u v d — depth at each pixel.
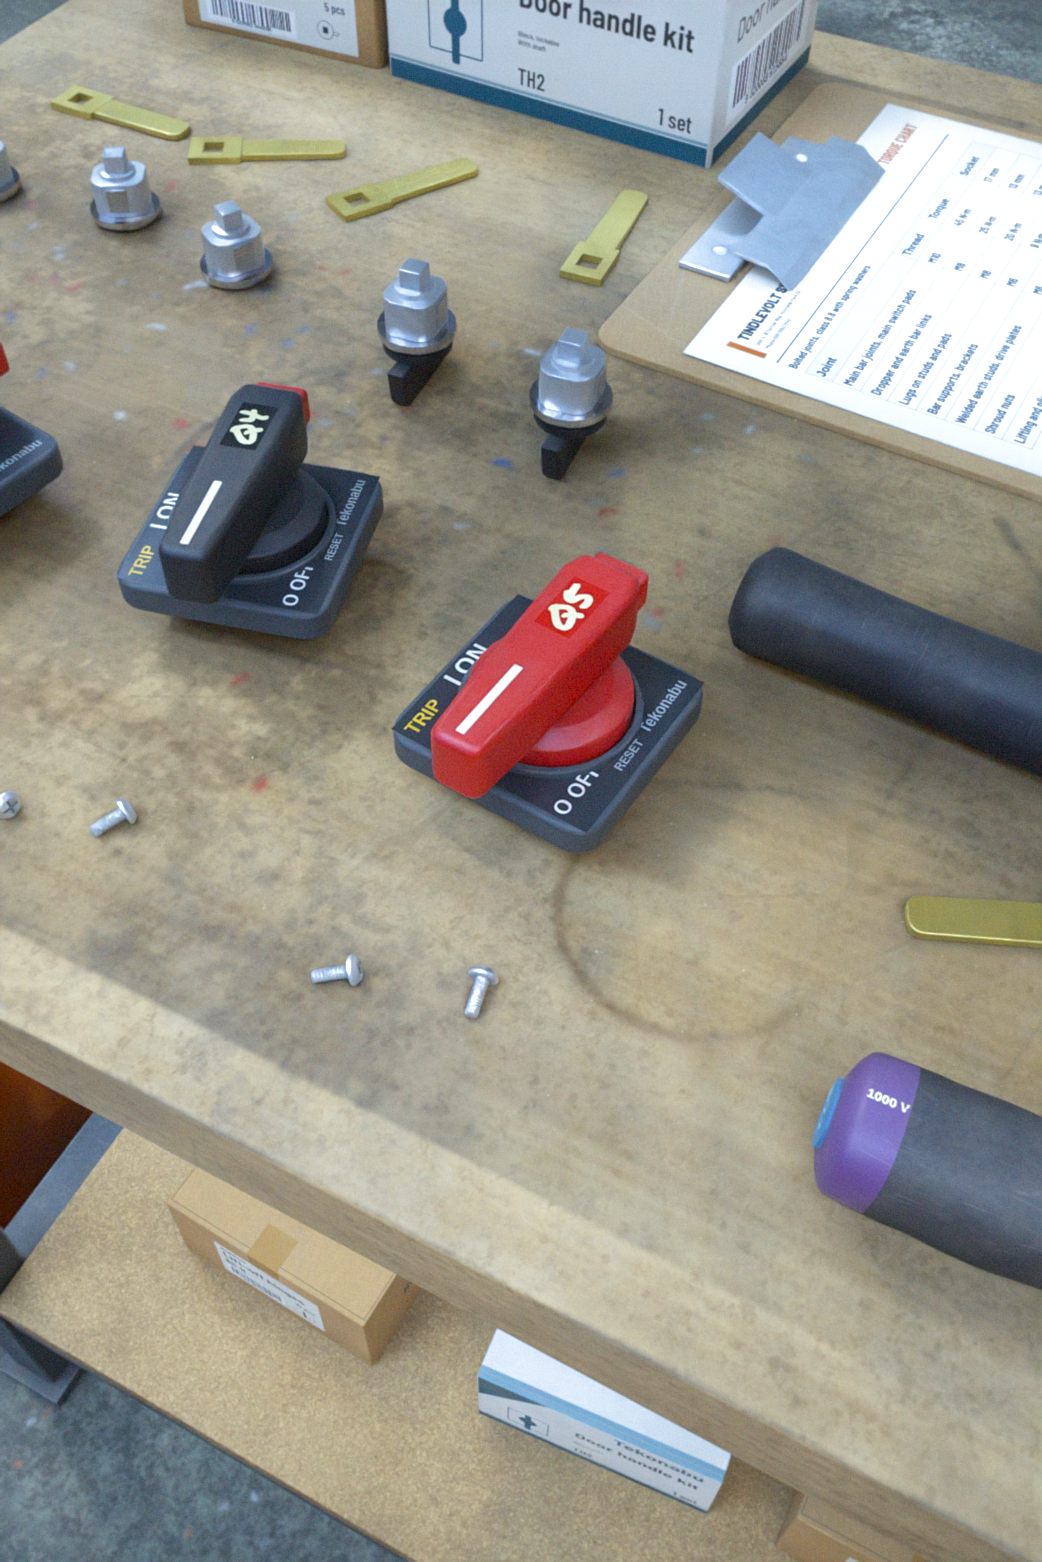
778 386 0.520
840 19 2.634
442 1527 0.930
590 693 0.385
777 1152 0.345
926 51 2.562
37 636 0.446
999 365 0.527
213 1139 0.352
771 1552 0.922
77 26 0.690
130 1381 0.983
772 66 0.632
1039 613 0.456
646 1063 0.359
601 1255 0.330
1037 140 0.626
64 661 0.440
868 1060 0.326
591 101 0.620
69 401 0.517
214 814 0.405
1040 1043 0.364
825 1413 0.309
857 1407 0.310
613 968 0.376
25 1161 1.227
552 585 0.383
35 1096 1.194
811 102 0.644
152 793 0.410
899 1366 0.315
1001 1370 0.315
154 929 0.382
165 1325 1.006
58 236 0.581
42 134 0.629
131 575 0.426
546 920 0.385
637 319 0.544
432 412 0.515
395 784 0.412
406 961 0.377
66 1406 1.163
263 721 0.426
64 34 0.685
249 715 0.428
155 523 0.440
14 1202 1.243
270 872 0.393
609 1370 0.333
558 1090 0.355
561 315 0.551
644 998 0.371
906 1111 0.315
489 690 0.360
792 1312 0.322
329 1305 0.932
